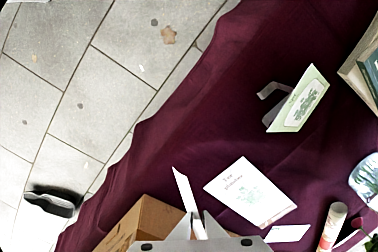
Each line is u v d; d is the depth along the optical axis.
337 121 0.331
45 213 1.392
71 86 0.965
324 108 0.315
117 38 0.883
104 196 0.501
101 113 1.053
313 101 0.281
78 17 0.819
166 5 0.838
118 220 0.398
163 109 0.492
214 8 0.863
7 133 1.045
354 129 0.344
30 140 1.085
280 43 0.258
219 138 0.323
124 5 0.820
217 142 0.327
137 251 0.092
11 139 1.067
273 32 0.251
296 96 0.227
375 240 0.269
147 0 0.820
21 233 1.505
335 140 0.352
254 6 0.323
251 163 0.356
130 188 0.363
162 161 0.334
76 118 1.051
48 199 1.311
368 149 0.375
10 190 1.256
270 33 0.251
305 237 0.514
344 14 0.244
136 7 0.829
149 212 0.339
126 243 0.297
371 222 0.543
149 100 1.045
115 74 0.962
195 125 0.307
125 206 0.379
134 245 0.100
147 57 0.940
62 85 0.957
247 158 0.349
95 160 1.196
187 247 0.096
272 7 0.258
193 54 0.954
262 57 0.266
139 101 1.042
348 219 0.502
